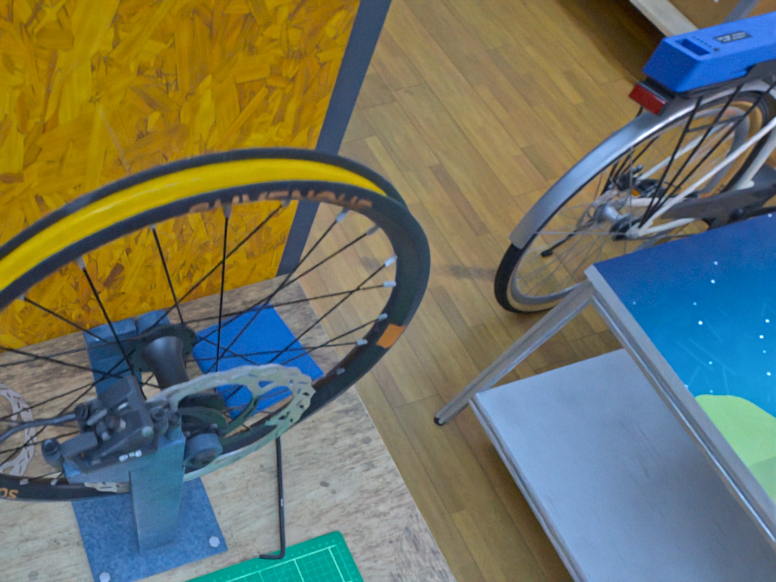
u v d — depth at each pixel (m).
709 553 1.375
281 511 0.718
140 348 0.453
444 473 1.700
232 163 0.272
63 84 0.492
